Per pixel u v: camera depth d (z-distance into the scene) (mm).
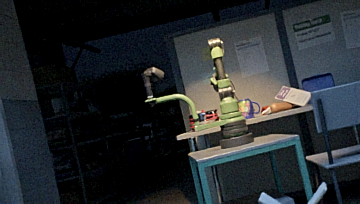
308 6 2870
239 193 2898
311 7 2868
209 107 2919
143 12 10875
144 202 4437
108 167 5758
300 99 2116
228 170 2905
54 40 8828
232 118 1883
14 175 2420
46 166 2752
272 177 2881
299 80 2871
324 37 2859
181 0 10502
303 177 1739
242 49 2903
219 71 1920
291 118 2873
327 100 1740
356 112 1757
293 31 2877
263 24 2893
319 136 2857
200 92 2925
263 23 2893
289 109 2169
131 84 16852
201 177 1648
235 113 1887
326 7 2861
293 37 2876
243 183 2896
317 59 2862
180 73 2925
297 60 2873
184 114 2920
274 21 2888
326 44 2858
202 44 2926
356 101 1750
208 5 10923
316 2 2866
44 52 9687
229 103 1897
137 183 6324
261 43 2892
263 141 1814
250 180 2893
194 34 2931
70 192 4603
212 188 2913
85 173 4624
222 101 1917
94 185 5010
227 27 2913
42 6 8983
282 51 2883
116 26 11113
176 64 2927
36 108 2794
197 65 2928
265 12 2875
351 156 1852
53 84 4579
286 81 2878
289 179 2871
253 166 2892
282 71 2881
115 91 16684
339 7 2854
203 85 2924
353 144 2839
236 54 2907
